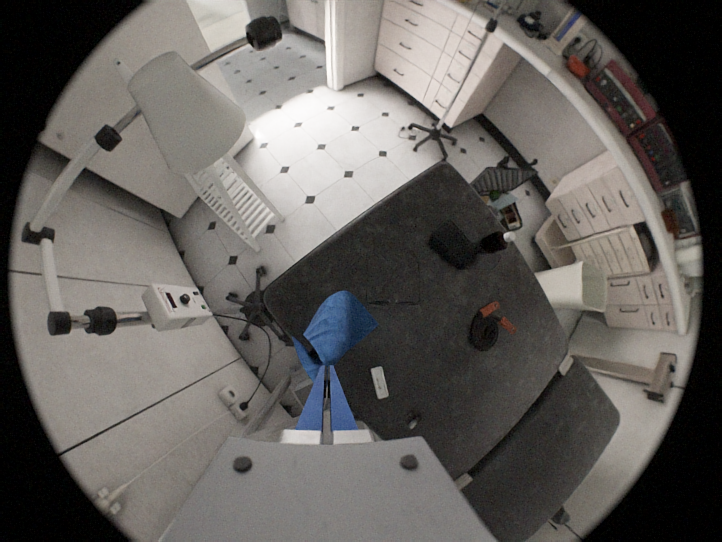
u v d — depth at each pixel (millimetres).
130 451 270
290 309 489
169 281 906
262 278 1193
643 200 470
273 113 1343
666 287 496
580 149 888
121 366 404
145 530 157
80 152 145
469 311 513
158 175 837
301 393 896
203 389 680
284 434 72
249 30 190
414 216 536
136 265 710
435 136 1290
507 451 462
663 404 358
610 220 703
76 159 145
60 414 168
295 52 1471
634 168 468
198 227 1201
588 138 791
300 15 1247
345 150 1331
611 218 692
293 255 1222
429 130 1303
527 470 410
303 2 1078
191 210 1211
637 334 727
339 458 55
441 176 560
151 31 317
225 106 270
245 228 935
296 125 1337
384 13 843
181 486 314
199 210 1215
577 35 409
